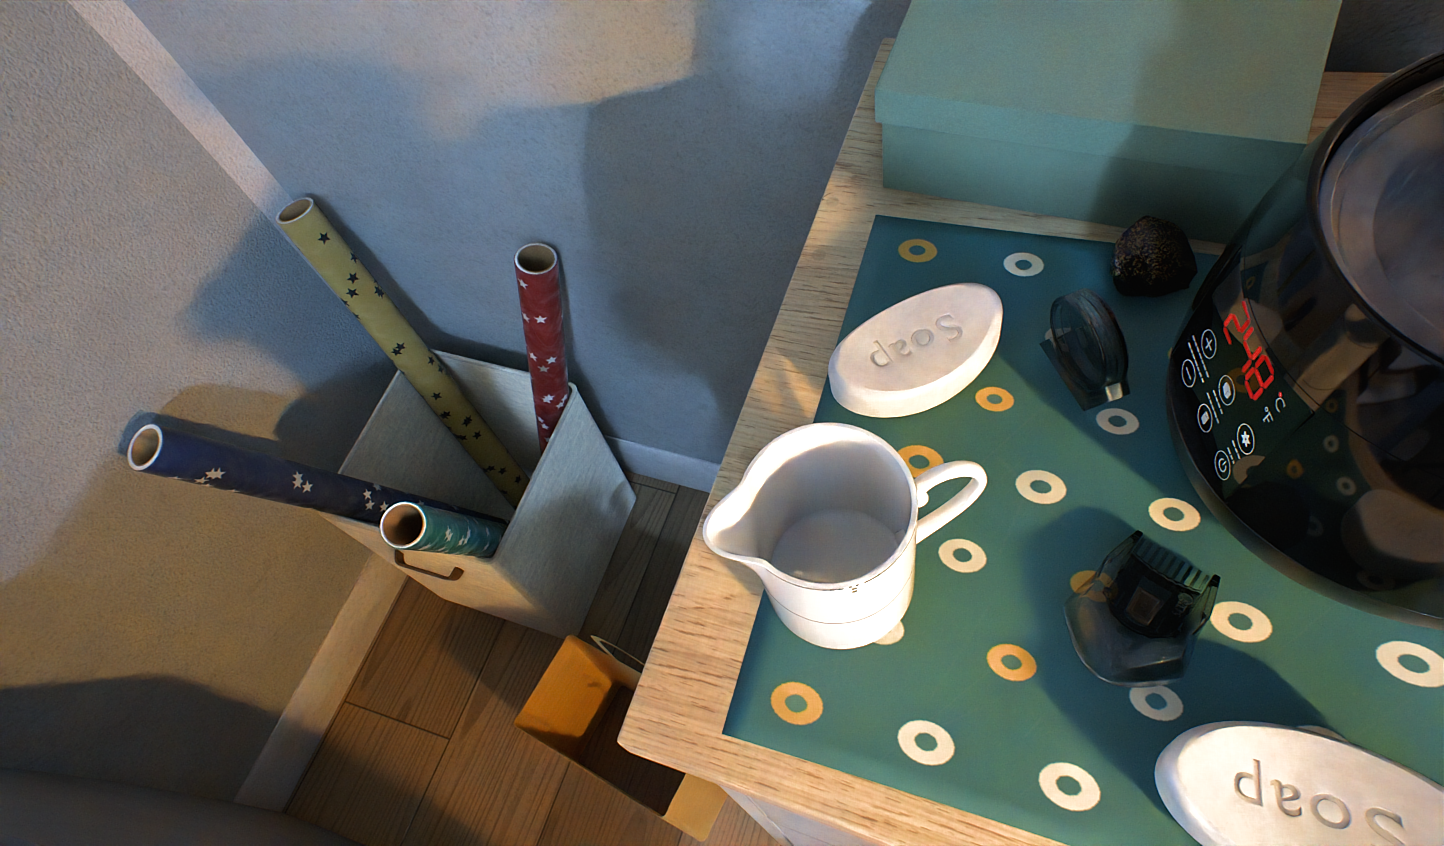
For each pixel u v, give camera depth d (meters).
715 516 0.379
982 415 0.479
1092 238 0.520
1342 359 0.305
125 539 1.033
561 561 1.283
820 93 0.705
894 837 0.394
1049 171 0.505
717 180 0.831
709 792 1.172
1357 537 0.339
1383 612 0.368
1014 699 0.412
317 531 1.304
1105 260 0.512
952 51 0.500
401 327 1.196
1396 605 0.358
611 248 0.987
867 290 0.527
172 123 0.977
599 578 1.427
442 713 1.382
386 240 1.145
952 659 0.424
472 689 1.392
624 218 0.931
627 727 0.433
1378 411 0.303
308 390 1.228
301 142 1.018
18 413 0.904
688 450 1.398
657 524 1.471
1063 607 0.428
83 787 0.966
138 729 1.111
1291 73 0.456
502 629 1.429
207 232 1.039
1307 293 0.312
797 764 0.413
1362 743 0.387
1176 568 0.428
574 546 1.311
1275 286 0.327
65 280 0.914
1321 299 0.307
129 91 0.932
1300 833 0.353
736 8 0.665
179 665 1.140
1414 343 0.287
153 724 1.128
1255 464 0.359
